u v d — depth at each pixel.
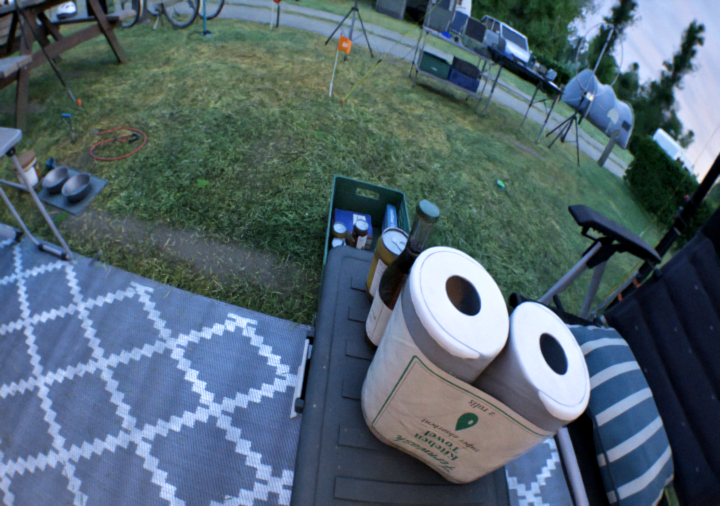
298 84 2.353
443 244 1.382
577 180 3.110
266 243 1.136
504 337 0.236
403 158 1.910
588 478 0.325
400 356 0.269
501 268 1.434
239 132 1.629
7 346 0.531
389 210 1.238
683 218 0.953
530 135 3.653
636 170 4.073
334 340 0.456
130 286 0.840
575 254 1.837
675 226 1.001
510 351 0.238
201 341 0.816
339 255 0.570
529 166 2.695
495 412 0.236
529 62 3.238
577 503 0.299
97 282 0.801
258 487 0.627
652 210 3.715
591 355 0.401
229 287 0.969
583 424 0.401
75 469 0.472
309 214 1.308
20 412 0.463
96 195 1.036
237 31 3.257
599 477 0.334
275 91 2.151
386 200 1.274
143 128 1.446
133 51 2.312
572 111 10.628
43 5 1.027
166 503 0.529
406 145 2.042
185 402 0.694
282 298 1.003
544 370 0.223
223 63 2.386
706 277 0.435
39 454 0.438
